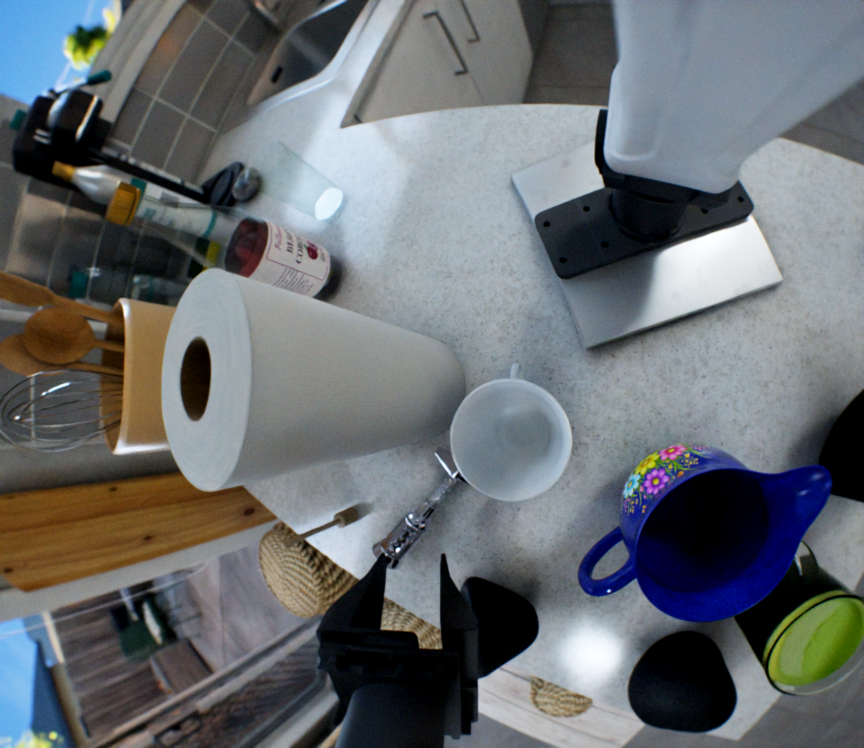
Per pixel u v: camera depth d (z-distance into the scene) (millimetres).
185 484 488
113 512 366
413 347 236
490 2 618
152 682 2249
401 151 363
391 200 365
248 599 1966
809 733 425
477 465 258
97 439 350
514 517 287
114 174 301
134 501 400
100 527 345
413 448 339
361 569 367
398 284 354
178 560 508
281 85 655
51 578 265
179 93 531
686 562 179
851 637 82
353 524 373
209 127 649
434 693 129
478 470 254
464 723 141
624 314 241
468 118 321
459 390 300
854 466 116
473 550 304
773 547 112
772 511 119
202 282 133
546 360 281
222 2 466
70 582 304
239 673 936
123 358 284
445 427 310
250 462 120
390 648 137
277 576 479
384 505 353
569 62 1045
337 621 156
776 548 109
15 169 252
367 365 175
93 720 1427
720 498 189
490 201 308
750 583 115
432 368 251
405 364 214
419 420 242
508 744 1049
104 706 1634
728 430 206
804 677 93
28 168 262
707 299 208
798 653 101
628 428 246
